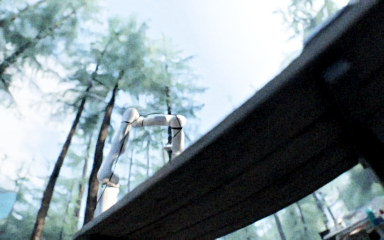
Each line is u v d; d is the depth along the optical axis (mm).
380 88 359
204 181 494
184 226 735
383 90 366
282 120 377
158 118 1188
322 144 471
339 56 277
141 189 508
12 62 7079
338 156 544
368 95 369
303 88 328
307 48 304
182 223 705
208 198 571
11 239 8824
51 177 6023
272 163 487
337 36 265
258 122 371
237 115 369
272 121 375
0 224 8967
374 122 453
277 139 418
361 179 13657
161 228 722
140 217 617
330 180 679
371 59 299
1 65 6784
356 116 347
